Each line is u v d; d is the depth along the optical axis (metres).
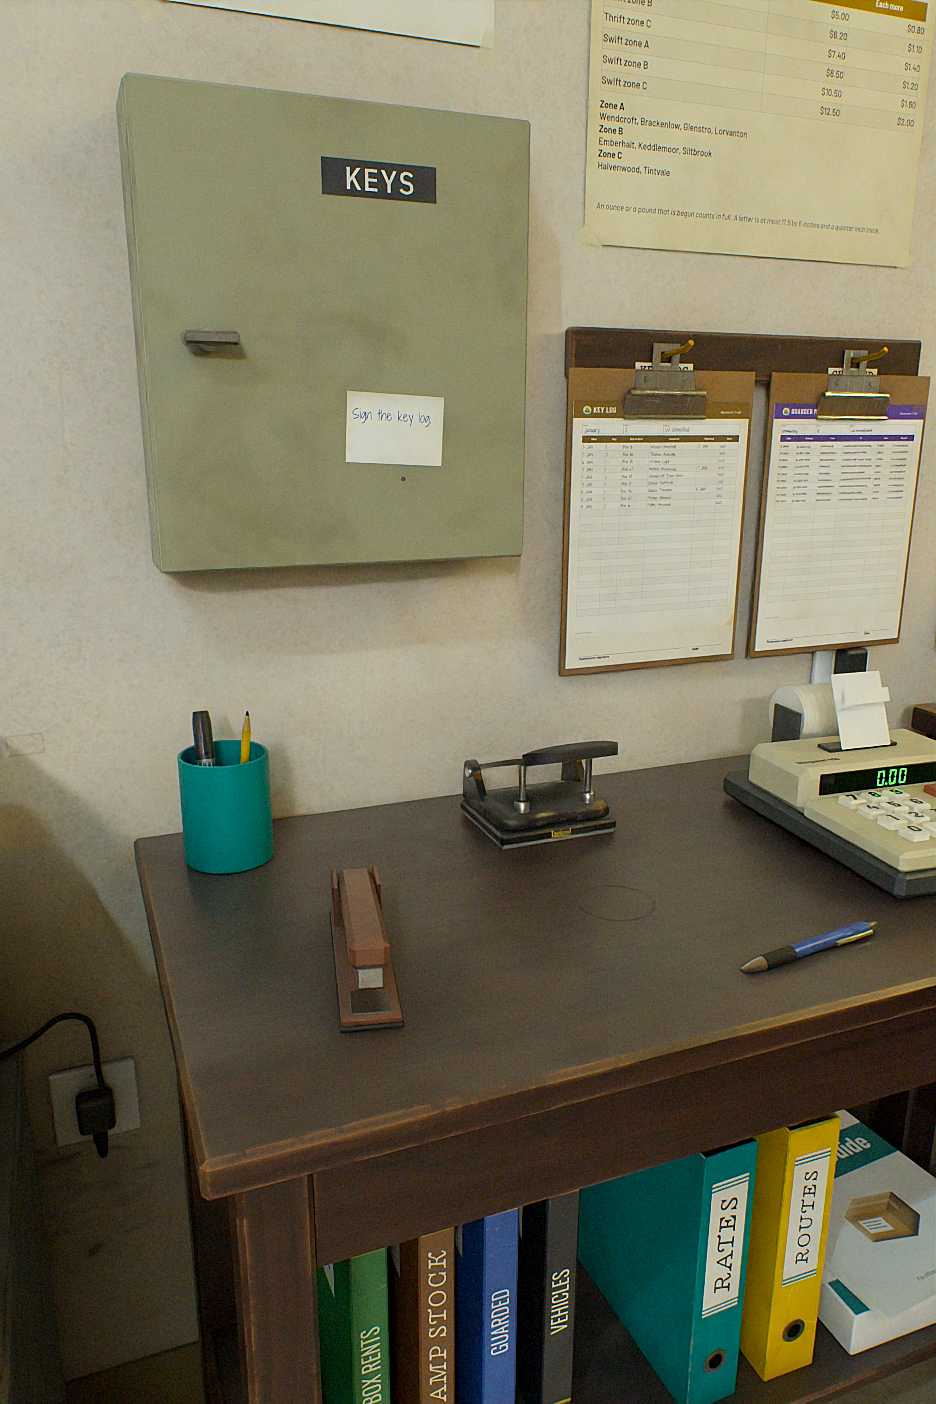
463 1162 0.635
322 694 1.018
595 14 0.947
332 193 0.820
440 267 0.867
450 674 1.065
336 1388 0.917
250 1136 0.555
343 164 0.817
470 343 0.893
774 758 0.971
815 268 1.105
